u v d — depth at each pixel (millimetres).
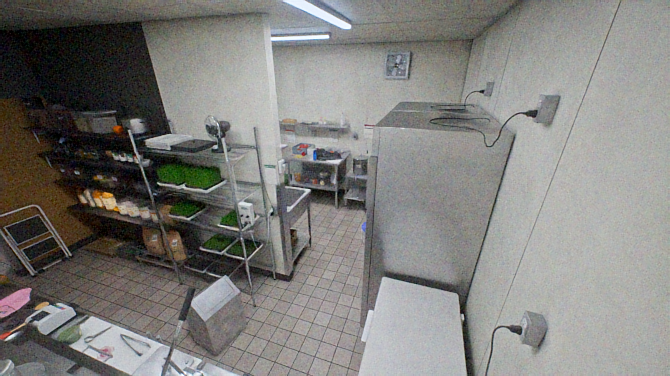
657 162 556
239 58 2233
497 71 2063
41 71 3089
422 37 3619
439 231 1822
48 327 1576
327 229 4267
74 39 2729
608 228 667
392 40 3978
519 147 1360
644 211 570
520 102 1442
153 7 1860
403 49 4091
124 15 2139
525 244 1122
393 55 4158
